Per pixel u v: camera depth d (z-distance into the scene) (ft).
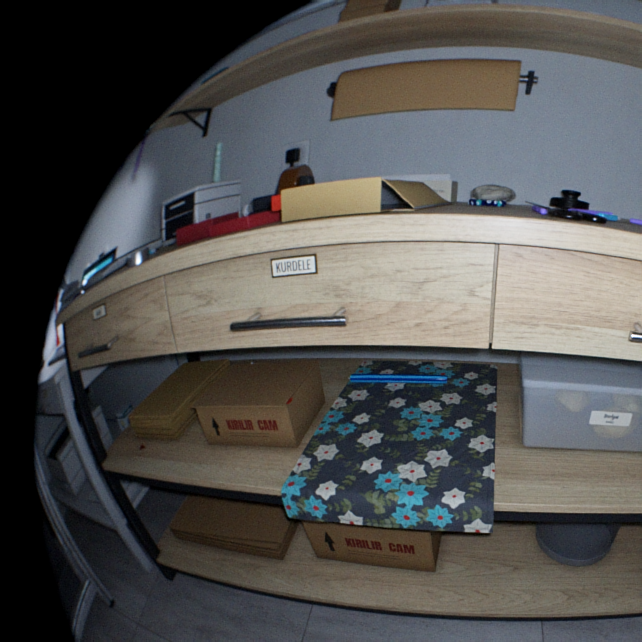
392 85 1.746
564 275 1.405
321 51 1.423
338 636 2.753
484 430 2.626
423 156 2.462
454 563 3.124
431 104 1.874
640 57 1.759
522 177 2.629
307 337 1.473
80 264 1.883
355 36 1.325
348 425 2.525
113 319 1.194
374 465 2.223
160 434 2.127
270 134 2.072
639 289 1.444
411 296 1.418
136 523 2.217
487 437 2.565
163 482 1.919
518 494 2.162
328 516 2.049
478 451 2.435
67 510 2.586
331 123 2.153
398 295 1.410
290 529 3.037
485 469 2.298
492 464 2.346
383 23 1.213
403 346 3.444
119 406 3.399
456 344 1.551
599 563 3.261
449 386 3.078
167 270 1.079
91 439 1.622
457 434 2.560
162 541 2.641
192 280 1.221
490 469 2.302
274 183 2.378
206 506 2.911
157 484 1.928
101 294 1.000
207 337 1.398
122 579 2.394
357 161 2.410
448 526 2.118
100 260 1.658
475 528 2.134
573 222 1.241
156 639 2.104
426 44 1.742
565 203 2.192
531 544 3.375
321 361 3.305
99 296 1.000
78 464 2.269
